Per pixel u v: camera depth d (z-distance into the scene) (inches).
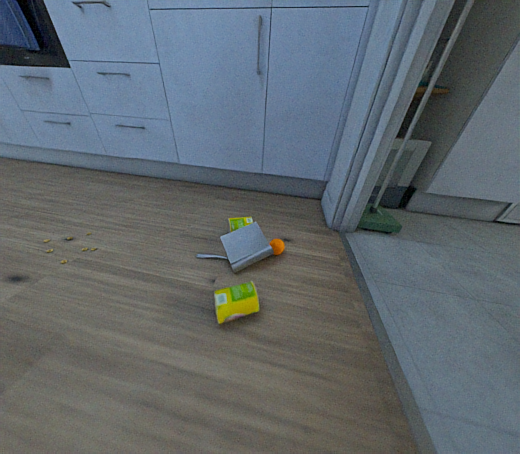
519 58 25.44
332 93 31.68
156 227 29.01
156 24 31.43
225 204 38.69
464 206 39.53
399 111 21.51
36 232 25.75
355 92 30.03
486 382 13.53
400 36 18.33
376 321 17.20
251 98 34.52
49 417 10.54
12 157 58.87
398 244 29.47
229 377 12.76
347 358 14.33
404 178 39.35
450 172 34.51
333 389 12.57
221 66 32.78
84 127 44.98
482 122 29.81
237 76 33.11
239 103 35.38
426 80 38.42
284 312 17.46
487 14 29.72
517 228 38.04
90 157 52.59
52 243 23.92
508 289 22.19
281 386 12.52
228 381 12.56
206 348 14.27
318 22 27.46
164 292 18.51
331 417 11.34
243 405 11.55
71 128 45.87
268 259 24.07
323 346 14.99
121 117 41.68
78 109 42.74
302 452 10.05
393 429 11.06
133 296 17.86
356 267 23.75
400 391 12.66
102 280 19.28
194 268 21.73
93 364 12.88
